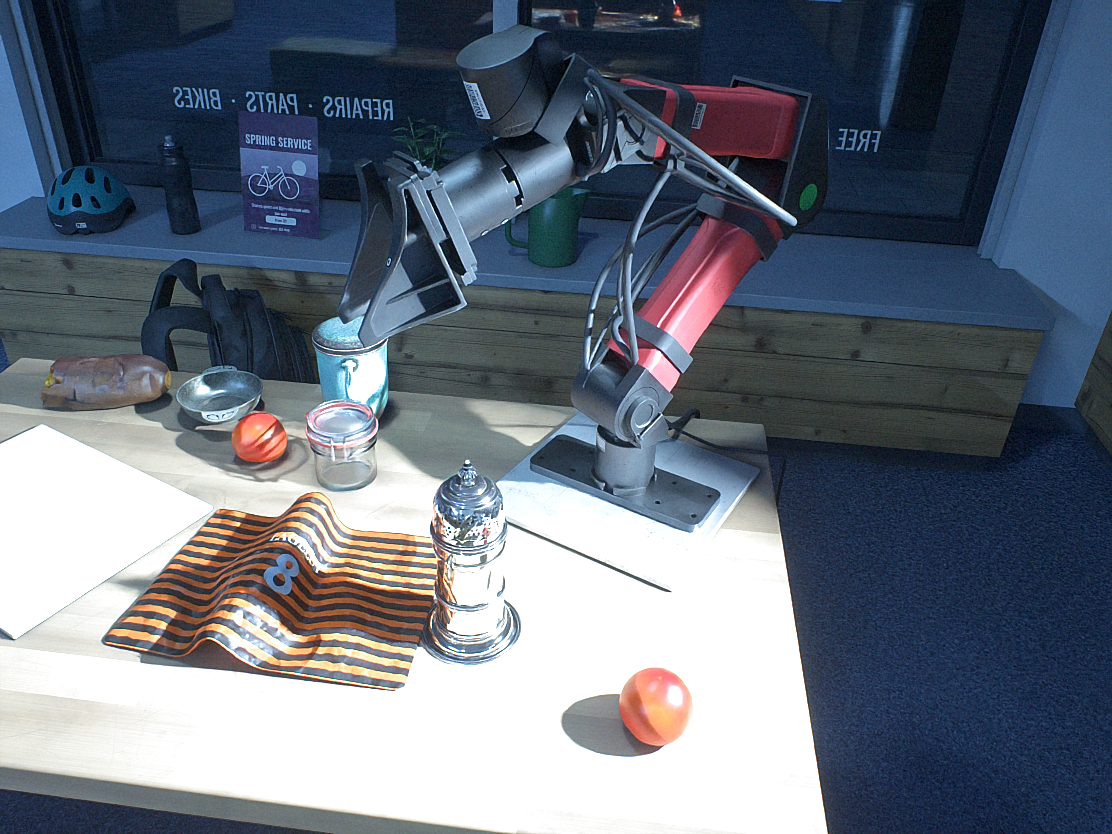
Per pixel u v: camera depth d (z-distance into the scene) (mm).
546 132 634
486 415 1066
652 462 908
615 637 765
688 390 2233
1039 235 2215
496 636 746
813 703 1640
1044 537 2082
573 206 2113
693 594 814
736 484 948
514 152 649
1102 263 2232
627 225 2440
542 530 872
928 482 2257
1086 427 2474
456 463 979
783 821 621
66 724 669
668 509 890
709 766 658
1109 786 1508
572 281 2102
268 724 676
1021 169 2184
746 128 783
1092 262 2234
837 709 1630
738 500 931
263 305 1959
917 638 1790
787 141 813
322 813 622
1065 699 1667
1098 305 2290
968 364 2108
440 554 701
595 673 730
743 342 2146
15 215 2345
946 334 2075
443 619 739
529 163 650
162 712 682
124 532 852
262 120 2179
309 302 2227
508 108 618
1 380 1096
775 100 790
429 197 647
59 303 2315
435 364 2279
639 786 641
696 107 731
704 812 625
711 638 768
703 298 851
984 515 2147
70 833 1371
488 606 723
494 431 1037
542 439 1026
